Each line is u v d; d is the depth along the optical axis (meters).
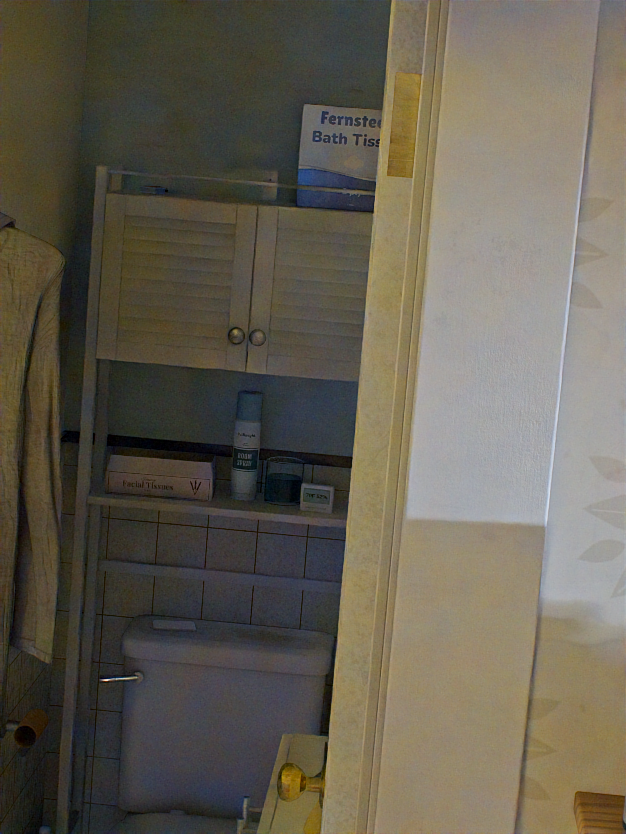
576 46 1.320
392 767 1.410
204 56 3.743
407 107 1.533
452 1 1.321
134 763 3.750
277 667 3.687
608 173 1.345
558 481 1.381
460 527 1.379
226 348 3.601
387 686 1.404
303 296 3.582
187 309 3.604
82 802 3.964
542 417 1.362
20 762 3.705
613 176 1.345
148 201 3.565
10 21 3.083
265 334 3.564
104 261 3.589
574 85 1.324
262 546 3.882
